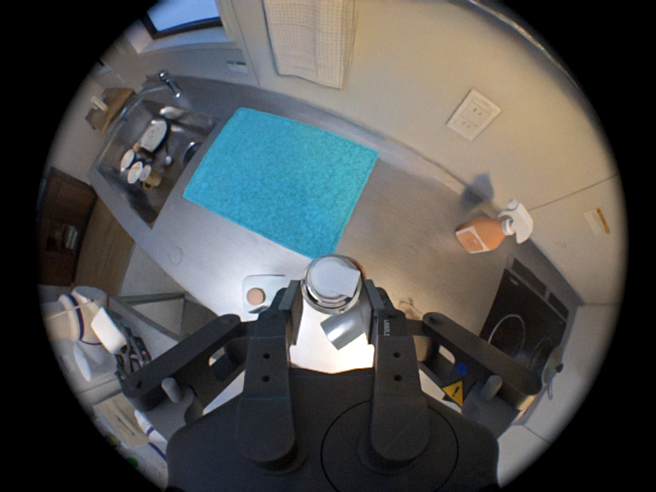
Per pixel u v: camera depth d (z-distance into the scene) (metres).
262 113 0.572
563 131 0.171
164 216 0.529
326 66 0.312
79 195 1.092
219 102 0.587
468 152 0.401
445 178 0.524
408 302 0.506
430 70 0.268
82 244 1.346
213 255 0.516
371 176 0.549
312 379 0.053
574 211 0.272
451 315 0.501
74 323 0.257
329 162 0.548
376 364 0.052
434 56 0.235
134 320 0.575
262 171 0.543
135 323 0.573
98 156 0.572
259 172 0.543
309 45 0.273
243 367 0.078
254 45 0.356
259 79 0.494
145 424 0.153
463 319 0.500
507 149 0.314
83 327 0.295
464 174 0.476
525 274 0.509
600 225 0.208
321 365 0.483
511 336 0.486
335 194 0.536
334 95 0.459
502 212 0.341
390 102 0.399
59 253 0.945
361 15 0.213
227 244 0.521
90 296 0.369
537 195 0.345
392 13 0.187
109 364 0.389
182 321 1.175
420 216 0.536
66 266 1.079
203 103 0.588
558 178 0.257
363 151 0.554
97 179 0.553
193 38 0.362
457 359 0.059
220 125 0.571
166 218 0.529
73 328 0.250
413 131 0.449
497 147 0.329
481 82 0.227
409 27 0.202
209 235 0.523
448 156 0.456
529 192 0.359
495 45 0.144
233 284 0.507
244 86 0.539
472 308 0.504
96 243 1.355
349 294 0.077
